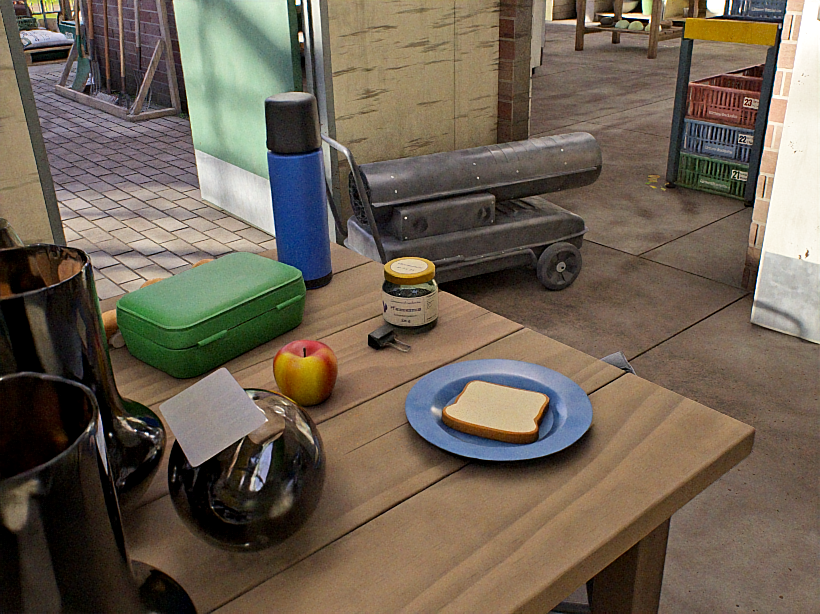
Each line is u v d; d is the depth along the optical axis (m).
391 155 3.172
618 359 1.333
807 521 1.764
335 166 3.013
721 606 1.557
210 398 0.635
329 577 0.644
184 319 0.908
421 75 3.147
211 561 0.665
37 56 8.136
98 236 3.539
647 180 4.021
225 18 3.218
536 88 6.230
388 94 3.070
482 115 3.430
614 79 6.461
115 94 6.527
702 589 1.597
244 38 3.143
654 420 0.828
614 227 3.437
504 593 0.623
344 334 1.021
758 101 3.485
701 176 3.805
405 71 3.090
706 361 2.397
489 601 0.617
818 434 2.051
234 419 0.599
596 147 2.921
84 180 4.331
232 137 3.472
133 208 3.877
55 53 8.236
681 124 3.767
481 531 0.687
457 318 1.052
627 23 7.613
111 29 6.400
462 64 3.268
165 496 0.743
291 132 1.053
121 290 2.999
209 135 3.651
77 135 5.274
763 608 1.550
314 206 1.102
